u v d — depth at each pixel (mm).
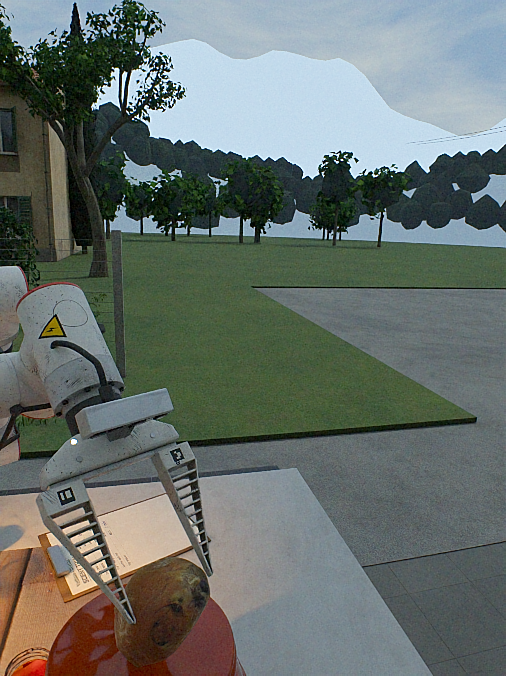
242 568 925
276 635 770
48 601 819
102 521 1046
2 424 1023
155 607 391
